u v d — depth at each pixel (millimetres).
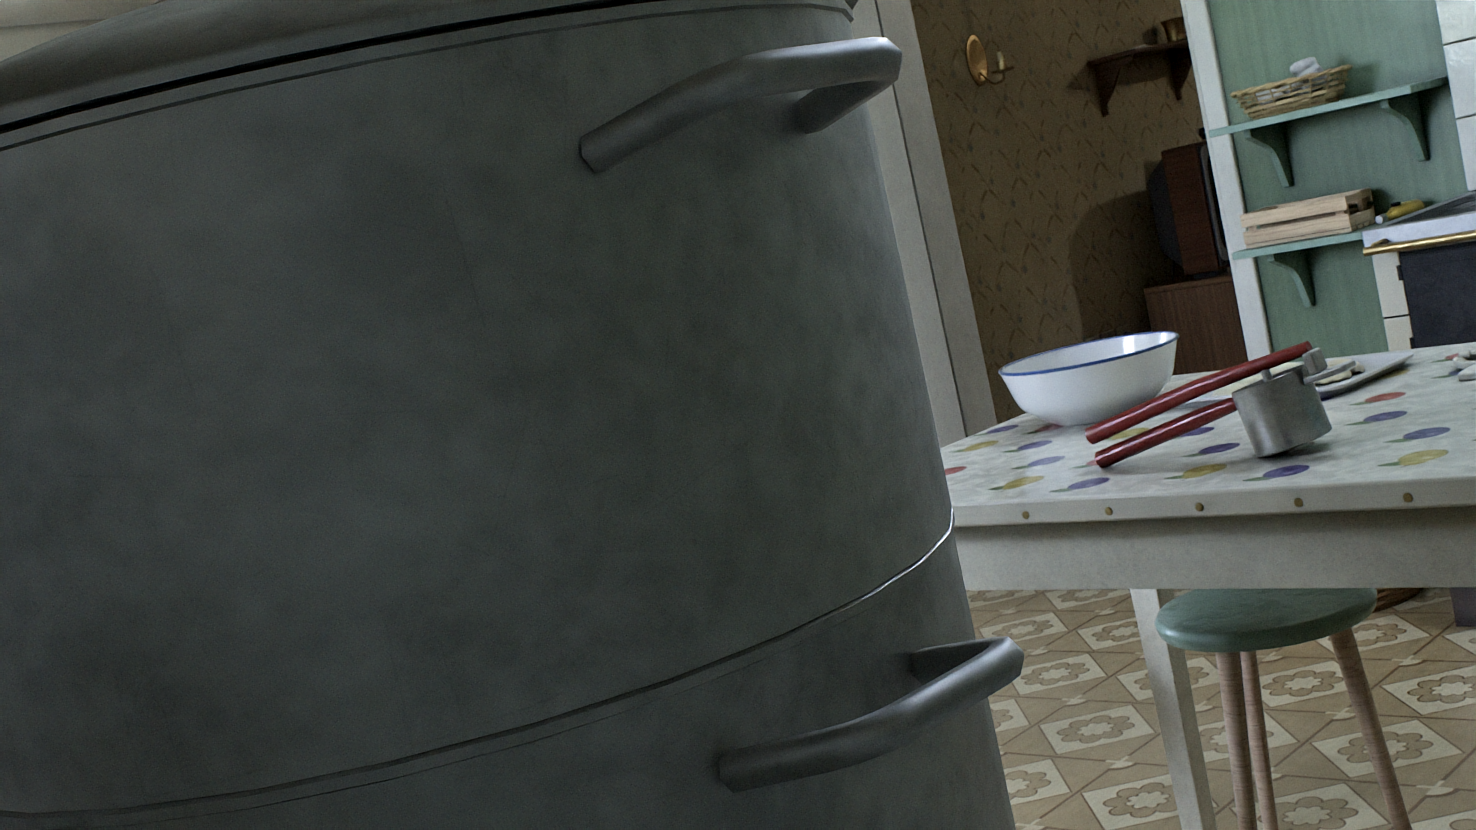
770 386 331
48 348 299
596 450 308
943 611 379
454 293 298
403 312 296
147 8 334
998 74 5585
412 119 295
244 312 293
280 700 302
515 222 302
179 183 291
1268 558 1773
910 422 376
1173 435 1898
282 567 299
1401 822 2371
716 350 322
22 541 310
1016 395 2337
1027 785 3159
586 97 308
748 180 331
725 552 322
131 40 298
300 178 292
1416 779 2783
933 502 383
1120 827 2866
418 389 298
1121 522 1892
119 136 290
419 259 296
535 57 303
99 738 311
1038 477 2003
